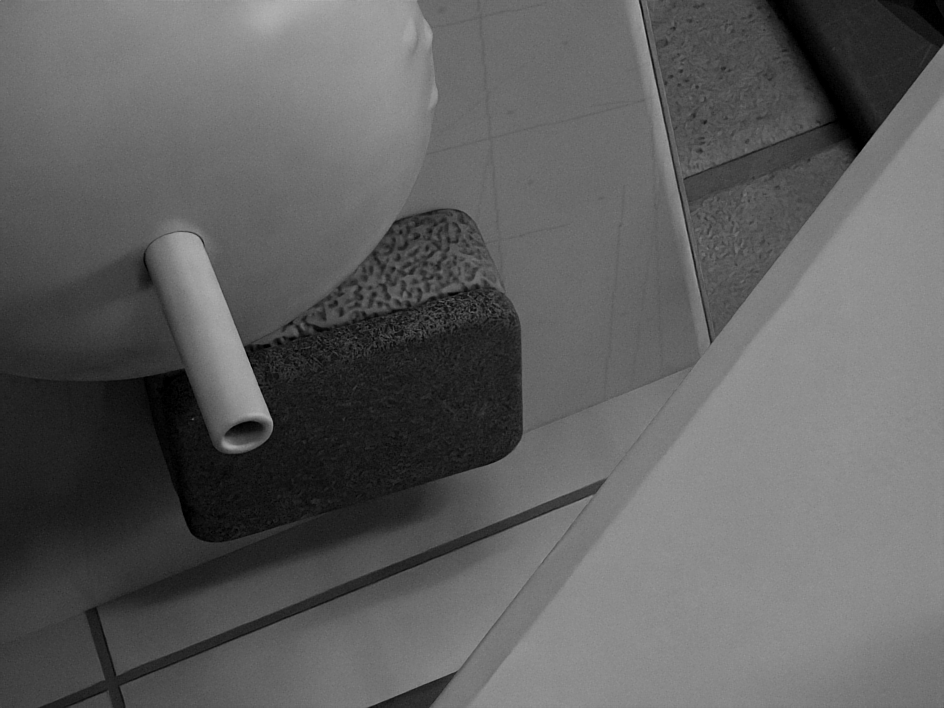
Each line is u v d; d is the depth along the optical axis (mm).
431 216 490
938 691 108
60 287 334
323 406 480
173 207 329
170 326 327
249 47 319
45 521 530
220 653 548
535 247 514
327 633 545
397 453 500
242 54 319
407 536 555
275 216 337
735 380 135
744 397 133
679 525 131
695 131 614
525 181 496
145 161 322
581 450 559
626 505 136
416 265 483
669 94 622
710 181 608
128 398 508
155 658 550
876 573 116
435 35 456
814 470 125
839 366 128
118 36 312
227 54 318
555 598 136
